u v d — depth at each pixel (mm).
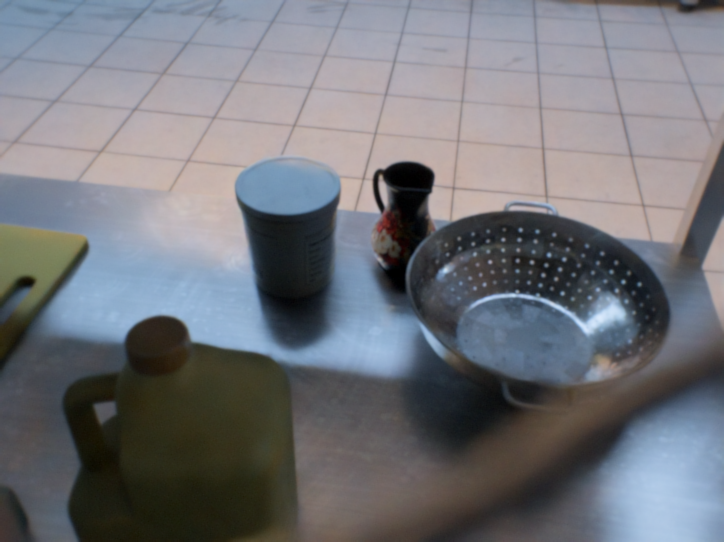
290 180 958
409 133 1781
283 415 603
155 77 1965
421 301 923
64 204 1152
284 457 606
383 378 896
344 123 1810
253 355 624
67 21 2216
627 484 794
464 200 1571
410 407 863
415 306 838
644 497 783
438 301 947
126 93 1893
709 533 755
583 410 65
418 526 62
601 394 66
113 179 1597
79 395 584
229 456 556
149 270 1038
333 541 62
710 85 2006
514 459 64
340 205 1546
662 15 2368
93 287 1009
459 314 959
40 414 845
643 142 1770
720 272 1412
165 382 552
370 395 875
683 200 1589
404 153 1711
